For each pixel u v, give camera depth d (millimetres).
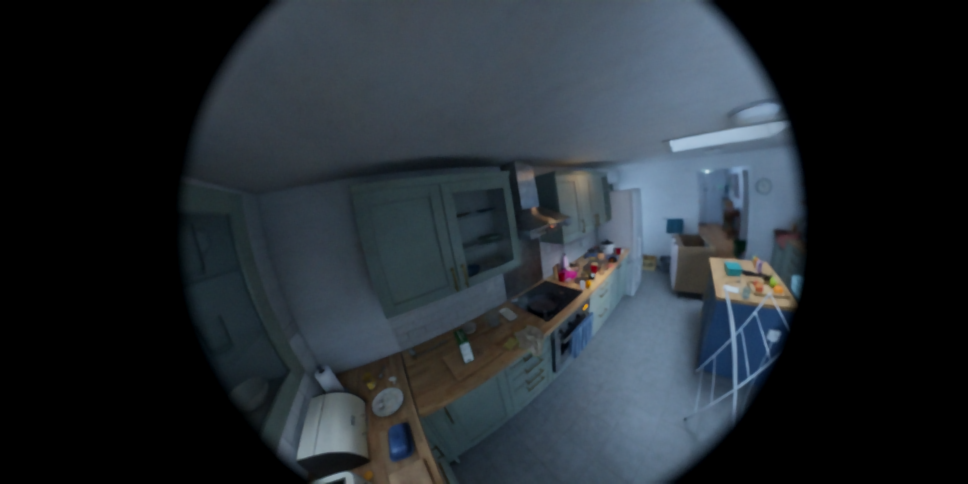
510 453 881
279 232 765
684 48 241
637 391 1097
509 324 1396
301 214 846
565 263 2229
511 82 443
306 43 163
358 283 1050
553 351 1346
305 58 188
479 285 1592
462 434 851
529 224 1383
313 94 281
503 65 366
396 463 418
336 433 421
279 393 255
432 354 1143
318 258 907
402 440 498
